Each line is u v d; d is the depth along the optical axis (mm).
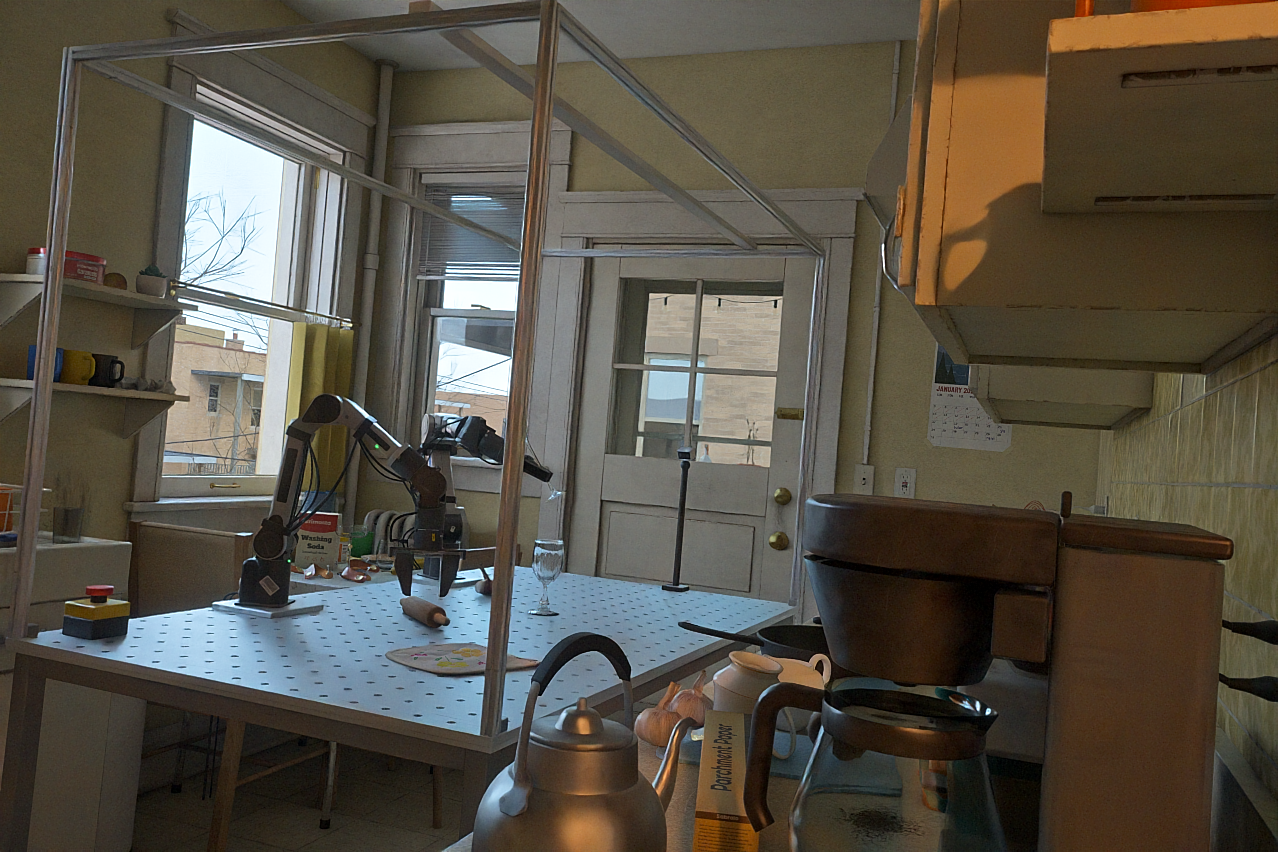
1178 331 1039
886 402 3589
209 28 3396
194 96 3385
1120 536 548
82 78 3025
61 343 3013
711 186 3858
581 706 731
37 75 2895
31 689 1647
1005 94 910
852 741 644
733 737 1025
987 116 914
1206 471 1232
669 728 1135
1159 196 810
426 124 4264
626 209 3954
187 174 3374
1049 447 3398
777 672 1144
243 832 3126
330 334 3954
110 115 3119
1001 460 3447
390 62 4248
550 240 4061
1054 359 1339
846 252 3647
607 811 683
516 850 673
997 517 575
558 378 4017
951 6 931
